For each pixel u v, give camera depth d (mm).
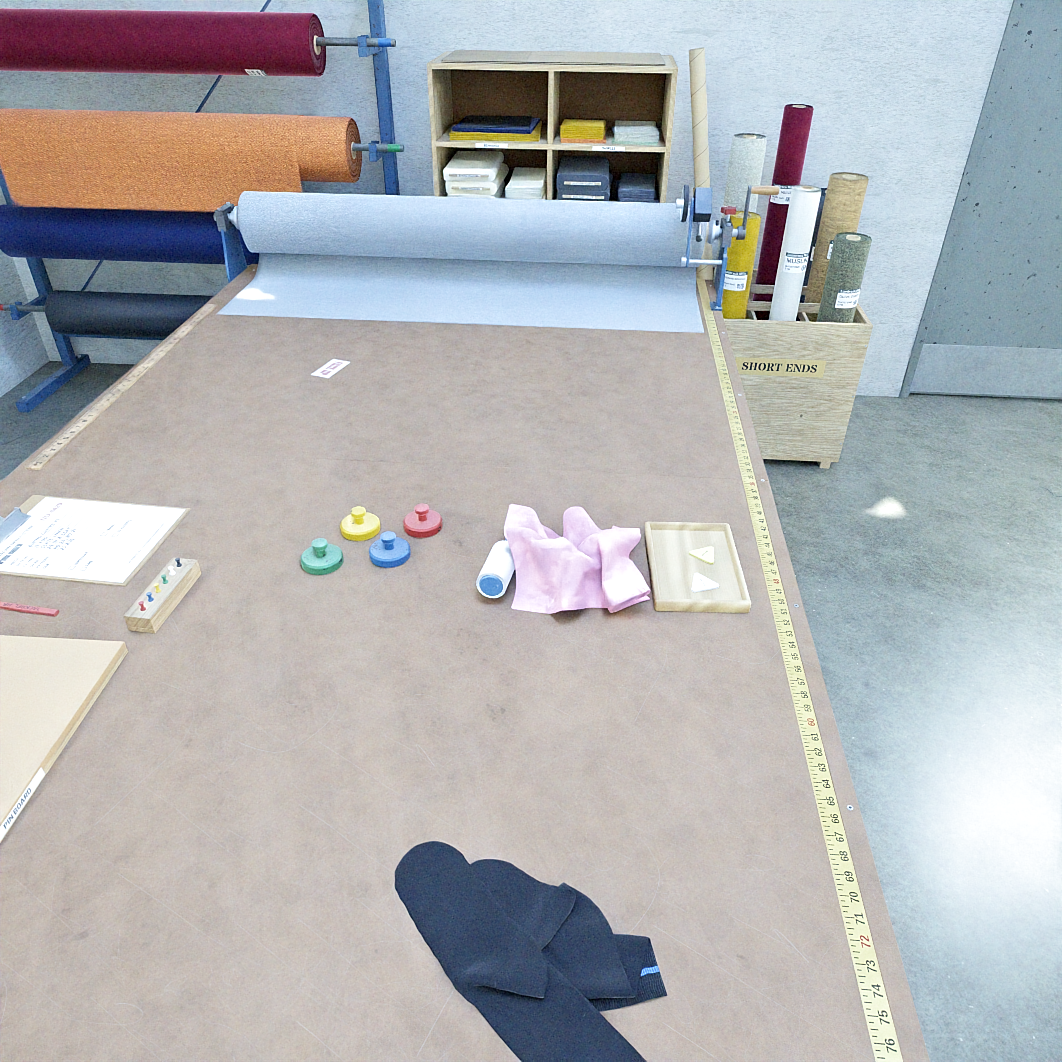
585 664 1210
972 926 1817
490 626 1276
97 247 3378
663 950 867
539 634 1262
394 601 1323
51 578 1360
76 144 3134
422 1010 817
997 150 3333
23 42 2961
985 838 1997
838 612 2670
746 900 913
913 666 2472
